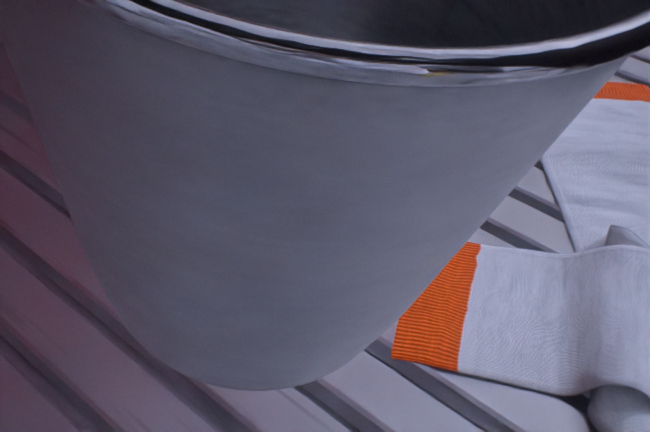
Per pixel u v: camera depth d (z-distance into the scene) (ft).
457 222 0.252
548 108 0.203
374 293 0.281
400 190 0.214
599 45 0.173
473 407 0.985
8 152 1.361
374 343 1.067
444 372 1.013
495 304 1.105
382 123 0.185
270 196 0.213
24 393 0.955
